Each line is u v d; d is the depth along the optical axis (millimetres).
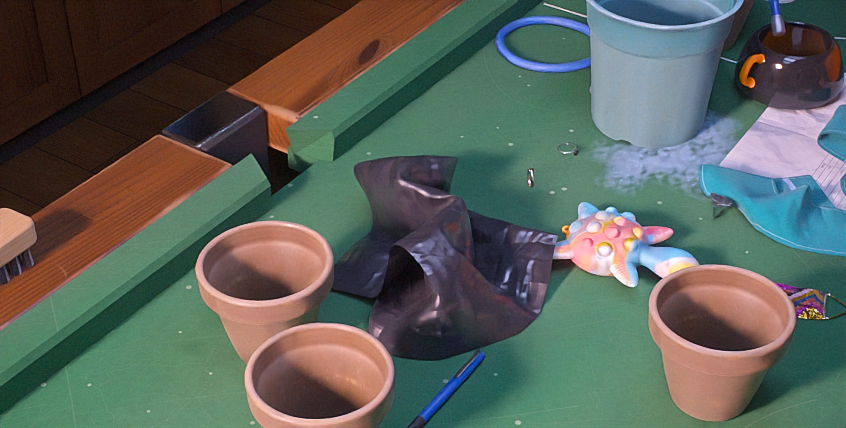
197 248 1288
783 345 1066
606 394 1159
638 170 1422
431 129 1488
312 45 1556
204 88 3050
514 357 1196
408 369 1185
